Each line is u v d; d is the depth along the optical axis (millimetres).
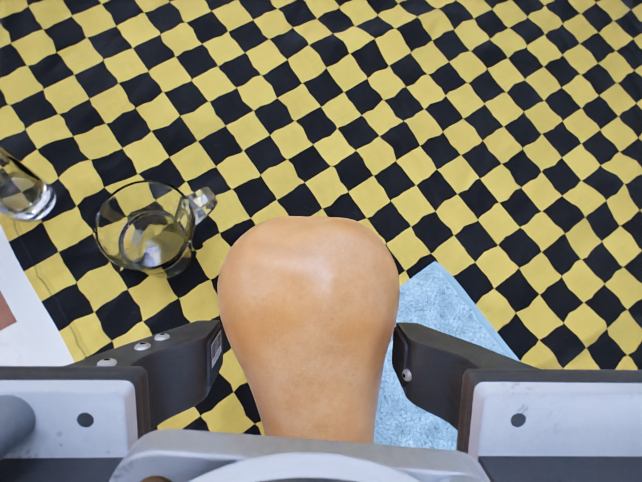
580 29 422
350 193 344
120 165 329
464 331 304
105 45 360
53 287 299
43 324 292
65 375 74
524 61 403
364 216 340
